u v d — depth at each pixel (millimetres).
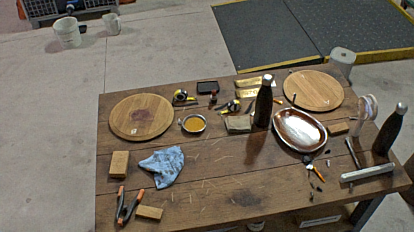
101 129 1496
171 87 1659
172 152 1386
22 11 3686
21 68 3144
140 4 3833
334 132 1411
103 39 3387
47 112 2723
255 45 3162
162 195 1265
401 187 1249
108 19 3407
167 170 1318
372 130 1430
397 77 2852
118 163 1334
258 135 1439
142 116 1508
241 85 1648
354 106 1531
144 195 1268
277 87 1632
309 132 1420
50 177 2295
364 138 1403
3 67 3175
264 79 1281
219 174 1318
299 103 1530
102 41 3364
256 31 3306
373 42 3082
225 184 1287
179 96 1576
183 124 1472
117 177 1325
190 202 1242
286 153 1370
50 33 3531
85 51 3264
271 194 1249
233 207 1221
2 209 2130
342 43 3076
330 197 1227
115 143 1440
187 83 1674
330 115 1499
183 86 1661
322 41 3102
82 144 2483
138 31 3451
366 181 1263
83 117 2667
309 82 1616
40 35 3519
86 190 2219
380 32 3194
